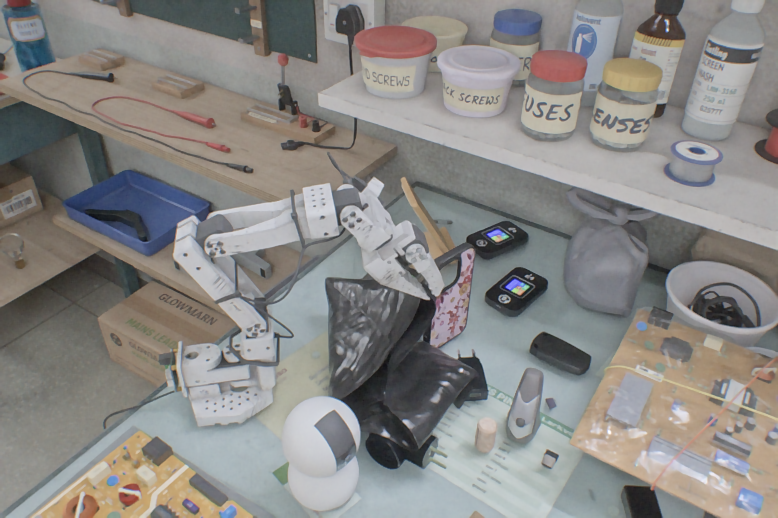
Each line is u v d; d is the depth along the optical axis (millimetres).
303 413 630
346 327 823
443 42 938
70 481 687
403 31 907
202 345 756
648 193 705
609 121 761
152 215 1628
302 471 628
